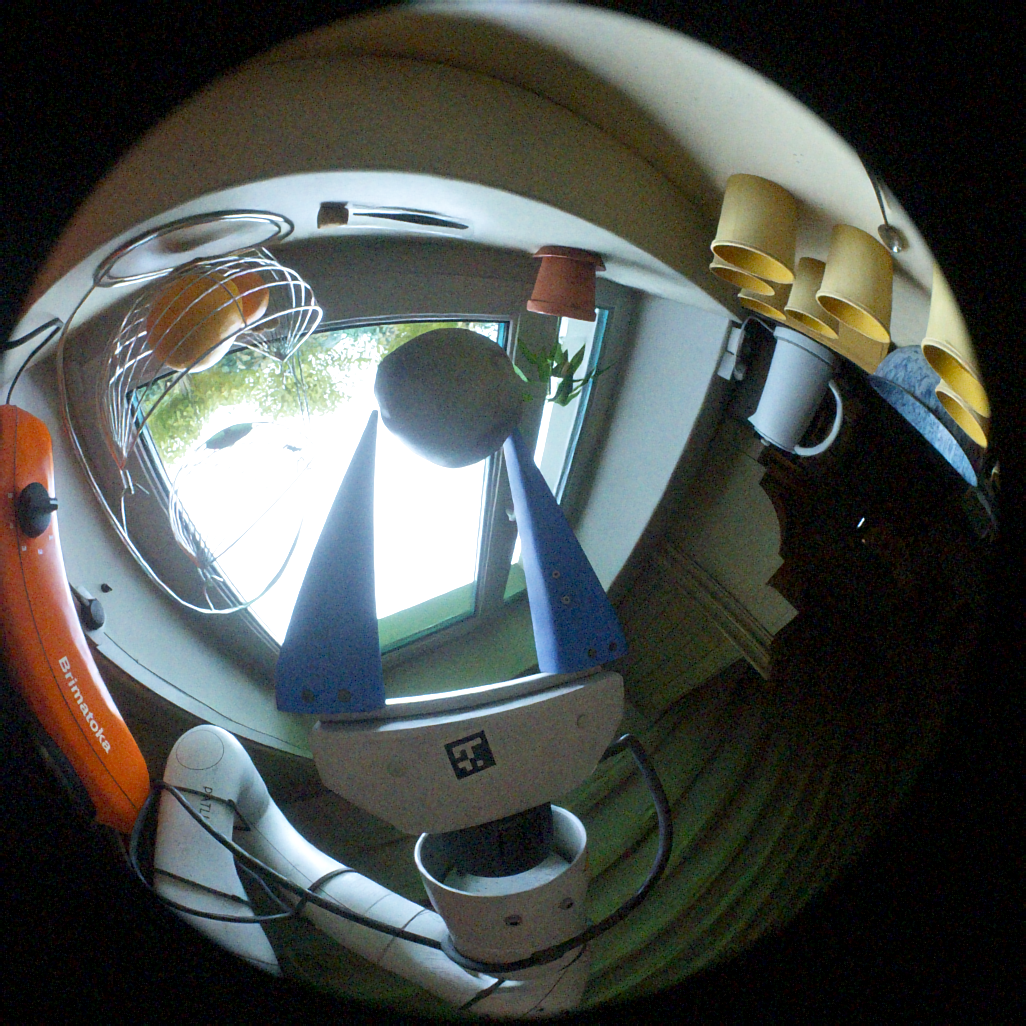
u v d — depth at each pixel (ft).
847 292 0.282
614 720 0.329
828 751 2.607
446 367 0.360
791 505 4.375
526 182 0.470
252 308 0.652
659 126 0.271
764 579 2.395
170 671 1.032
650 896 1.623
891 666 3.214
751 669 4.896
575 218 0.600
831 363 0.902
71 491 0.486
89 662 0.210
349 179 0.343
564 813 0.312
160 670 0.935
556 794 0.264
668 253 0.803
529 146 0.394
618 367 2.609
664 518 3.119
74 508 0.507
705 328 1.737
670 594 3.669
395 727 0.263
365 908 0.206
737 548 2.661
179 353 0.422
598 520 3.475
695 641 3.386
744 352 1.604
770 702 4.243
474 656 4.049
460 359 0.362
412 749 0.246
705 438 2.460
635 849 2.517
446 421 0.381
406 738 0.250
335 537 0.339
